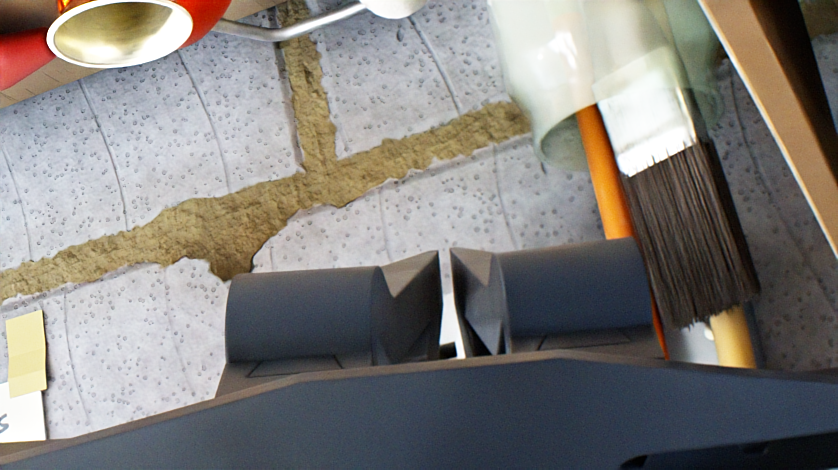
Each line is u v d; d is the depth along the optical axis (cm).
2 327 78.7
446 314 62.6
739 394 16.6
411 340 24.8
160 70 77.8
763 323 58.7
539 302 20.9
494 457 17.4
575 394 17.0
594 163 58.7
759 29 29.5
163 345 73.5
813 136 34.6
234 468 18.1
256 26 72.2
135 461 18.4
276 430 17.9
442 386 17.3
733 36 29.7
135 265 75.5
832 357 56.7
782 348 58.0
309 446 17.9
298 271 22.4
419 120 69.5
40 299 77.9
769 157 60.3
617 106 57.6
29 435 75.7
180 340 73.1
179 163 75.7
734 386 16.6
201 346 72.4
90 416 74.5
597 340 20.3
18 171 80.8
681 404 16.8
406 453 17.6
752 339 56.1
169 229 75.0
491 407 17.3
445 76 69.4
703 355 56.3
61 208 78.7
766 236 59.5
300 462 17.9
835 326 56.9
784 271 58.7
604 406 17.0
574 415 17.1
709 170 54.7
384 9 67.8
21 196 80.2
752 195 60.3
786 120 33.6
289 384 17.7
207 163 74.9
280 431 17.9
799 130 34.2
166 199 75.6
